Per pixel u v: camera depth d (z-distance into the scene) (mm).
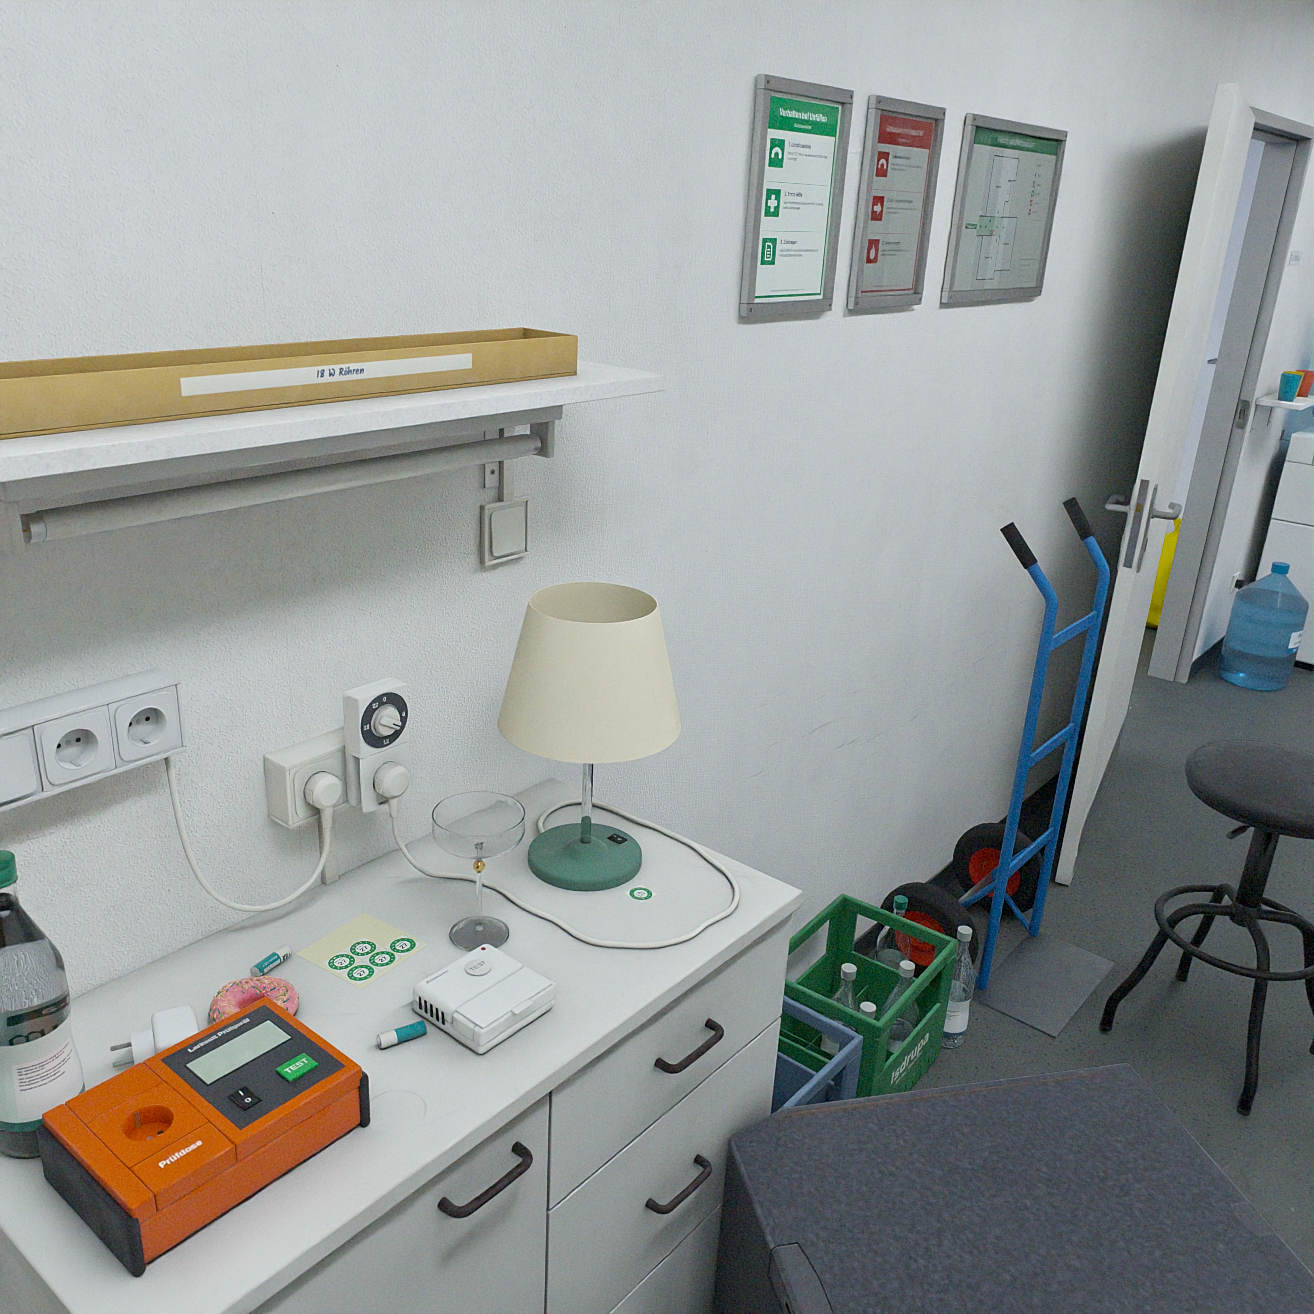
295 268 1225
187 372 1012
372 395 1167
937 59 2073
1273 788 2350
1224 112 2559
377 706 1367
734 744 2176
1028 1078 1686
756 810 2309
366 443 1187
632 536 1777
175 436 961
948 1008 2586
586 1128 1286
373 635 1440
